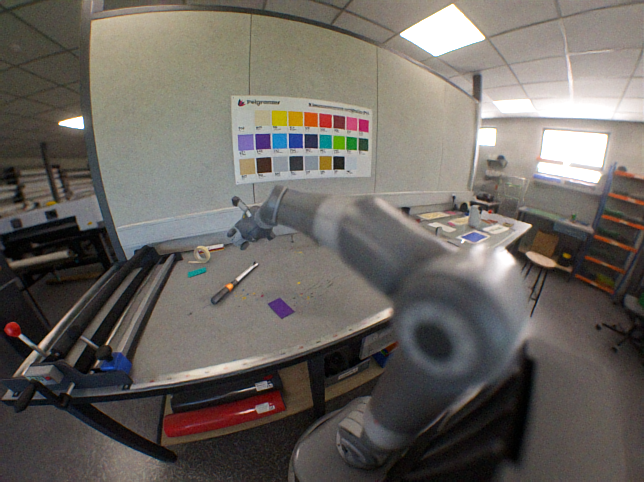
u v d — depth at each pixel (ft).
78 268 6.597
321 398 2.280
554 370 0.305
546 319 4.122
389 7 2.836
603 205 4.195
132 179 2.278
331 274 2.540
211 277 2.374
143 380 0.916
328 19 3.459
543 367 0.328
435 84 4.219
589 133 4.604
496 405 0.377
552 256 7.097
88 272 6.414
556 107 4.911
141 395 0.844
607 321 3.047
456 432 0.513
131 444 1.113
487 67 4.344
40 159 6.748
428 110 4.433
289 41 2.532
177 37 1.749
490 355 0.250
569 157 5.946
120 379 0.806
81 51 1.063
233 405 2.219
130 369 0.959
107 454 1.217
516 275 0.338
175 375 1.037
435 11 2.644
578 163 5.220
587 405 0.178
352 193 4.318
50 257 4.022
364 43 3.056
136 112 1.946
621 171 3.223
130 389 0.818
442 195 5.620
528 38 2.336
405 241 0.487
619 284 3.618
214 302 1.832
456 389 0.353
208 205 3.076
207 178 2.911
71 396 0.562
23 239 3.414
